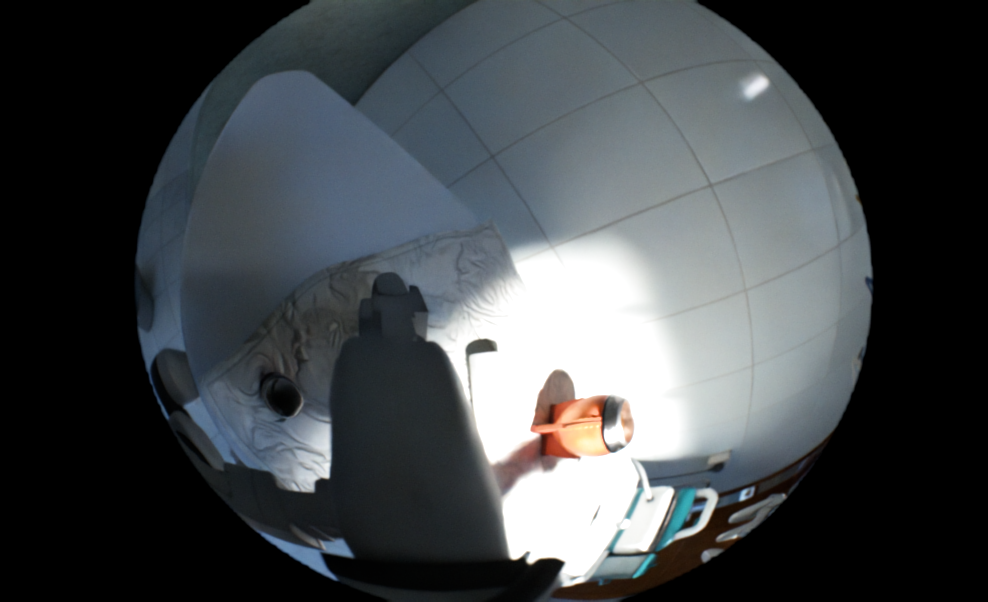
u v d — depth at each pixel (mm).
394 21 260
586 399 297
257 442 102
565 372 402
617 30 236
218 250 125
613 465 426
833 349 223
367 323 102
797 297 289
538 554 212
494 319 333
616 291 482
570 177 428
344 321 203
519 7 262
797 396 319
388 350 72
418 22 298
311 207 205
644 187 380
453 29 338
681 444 560
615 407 267
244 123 137
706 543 453
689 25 143
